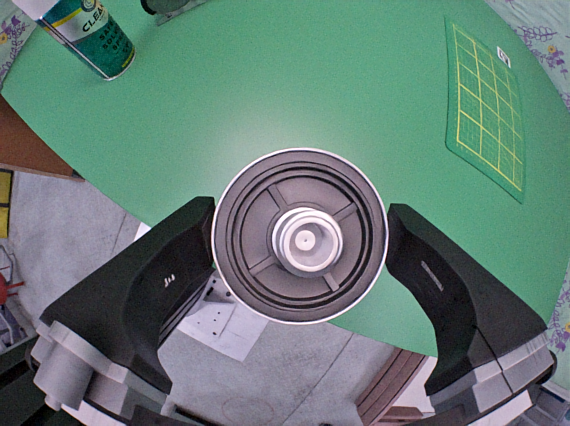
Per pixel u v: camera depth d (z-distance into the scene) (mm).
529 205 248
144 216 207
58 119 196
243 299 95
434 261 71
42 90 191
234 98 215
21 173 825
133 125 207
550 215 256
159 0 168
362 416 832
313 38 222
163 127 209
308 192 99
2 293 576
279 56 219
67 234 868
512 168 241
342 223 100
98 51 147
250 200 93
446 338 57
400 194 226
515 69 256
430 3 240
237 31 216
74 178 798
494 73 244
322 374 958
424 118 230
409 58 231
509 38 262
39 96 190
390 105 227
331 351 962
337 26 225
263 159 96
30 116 189
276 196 96
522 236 245
